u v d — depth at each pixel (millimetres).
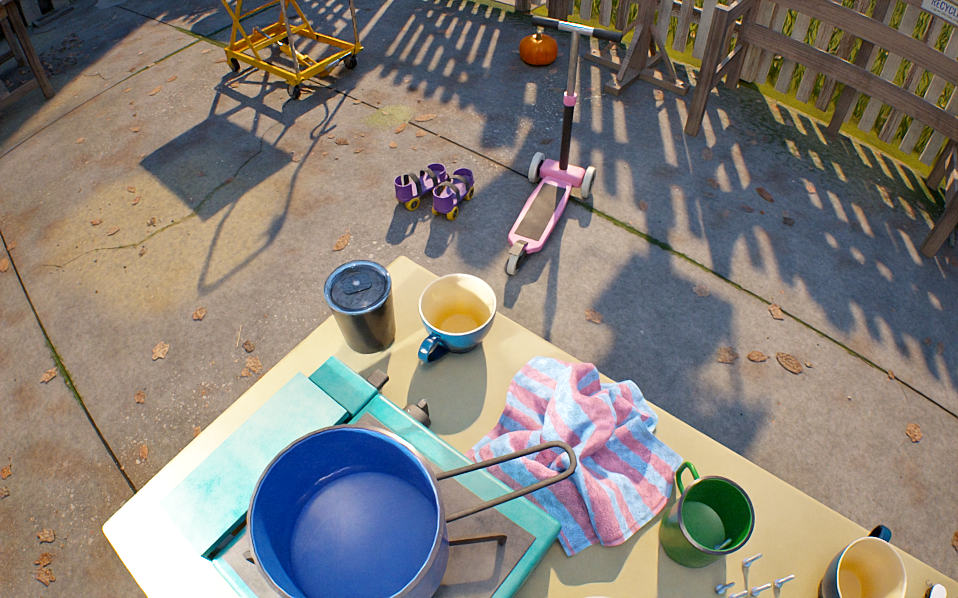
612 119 2389
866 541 463
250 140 2363
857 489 1222
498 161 2183
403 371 712
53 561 1124
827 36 2158
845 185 2086
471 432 652
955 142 1875
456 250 1856
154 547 546
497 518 507
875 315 1612
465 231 1917
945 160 1945
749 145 2266
